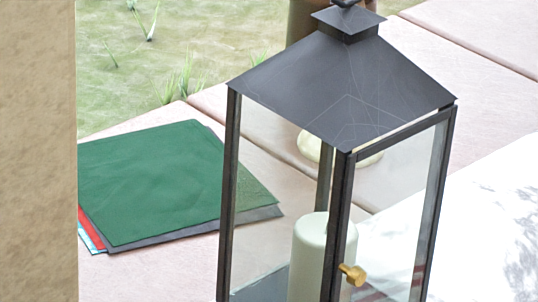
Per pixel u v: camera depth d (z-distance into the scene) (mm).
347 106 855
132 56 2982
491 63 1430
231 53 3017
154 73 2921
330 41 878
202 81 2901
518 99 1367
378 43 884
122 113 2769
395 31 1484
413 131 883
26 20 811
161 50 3013
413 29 1490
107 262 1100
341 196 865
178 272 1093
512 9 1546
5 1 793
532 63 1435
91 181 1193
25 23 811
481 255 1100
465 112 1339
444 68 1416
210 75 2925
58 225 909
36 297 926
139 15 3156
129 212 1155
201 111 1328
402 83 886
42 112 853
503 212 1155
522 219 1147
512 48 1463
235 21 3154
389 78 881
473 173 1206
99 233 1128
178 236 1131
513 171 1212
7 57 813
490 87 1385
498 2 1561
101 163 1218
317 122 862
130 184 1192
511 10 1544
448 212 1151
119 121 2742
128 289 1071
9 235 881
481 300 1049
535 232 1131
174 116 1304
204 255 1115
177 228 1138
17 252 893
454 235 1122
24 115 844
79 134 2691
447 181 1192
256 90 895
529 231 1132
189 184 1196
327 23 877
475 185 1189
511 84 1393
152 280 1083
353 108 857
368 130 859
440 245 1109
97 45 3018
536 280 1074
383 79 877
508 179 1200
